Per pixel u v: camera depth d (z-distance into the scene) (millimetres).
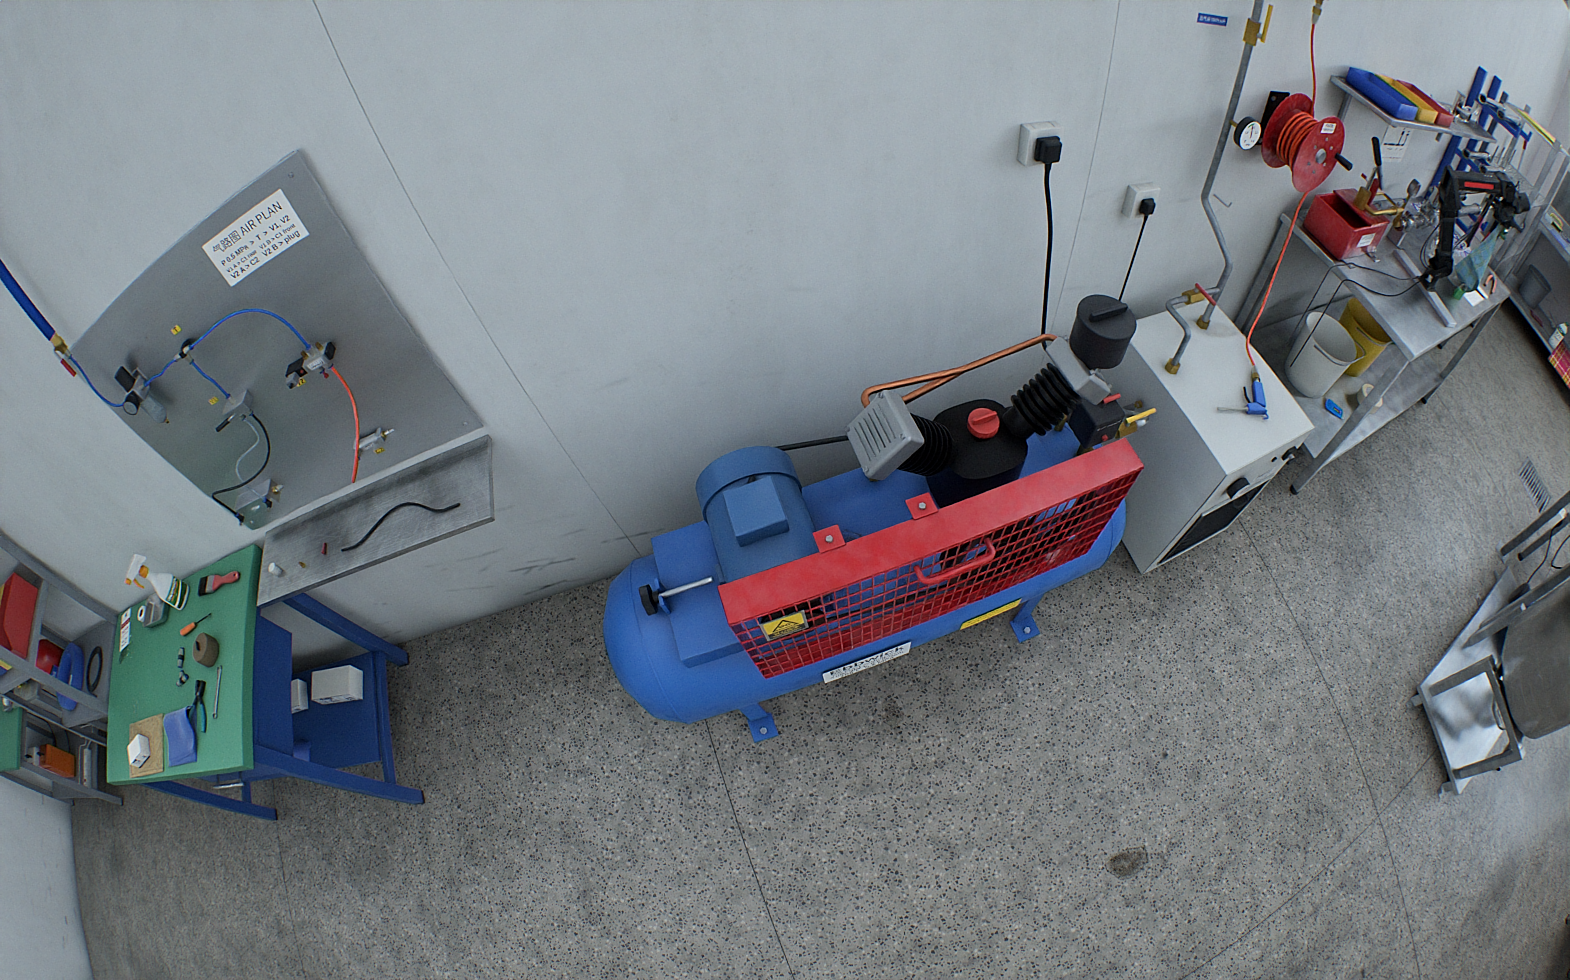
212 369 782
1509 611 1086
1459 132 947
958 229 1226
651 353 1246
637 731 1656
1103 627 1680
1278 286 1822
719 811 1519
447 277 922
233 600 1079
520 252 946
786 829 1480
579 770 1599
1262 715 1441
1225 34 897
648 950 1302
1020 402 1135
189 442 860
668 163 915
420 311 950
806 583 902
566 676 1759
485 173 804
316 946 1203
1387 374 1244
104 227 465
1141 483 1599
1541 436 1698
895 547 919
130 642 1022
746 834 1479
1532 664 785
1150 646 1626
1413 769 1182
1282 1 813
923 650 1715
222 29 395
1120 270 1491
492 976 1232
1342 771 1271
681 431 1477
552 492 1493
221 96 471
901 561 906
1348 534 1691
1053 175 1163
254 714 990
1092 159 1149
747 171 976
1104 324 920
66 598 921
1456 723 1148
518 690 1741
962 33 846
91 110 314
